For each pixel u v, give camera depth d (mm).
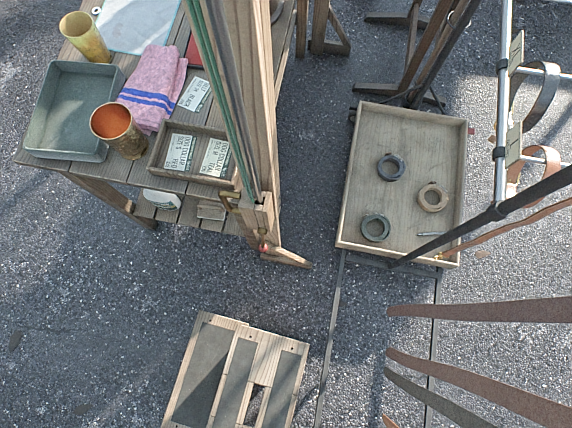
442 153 1576
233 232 1351
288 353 1065
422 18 1875
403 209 1504
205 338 1283
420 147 1583
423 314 1007
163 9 993
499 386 602
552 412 478
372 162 1562
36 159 868
